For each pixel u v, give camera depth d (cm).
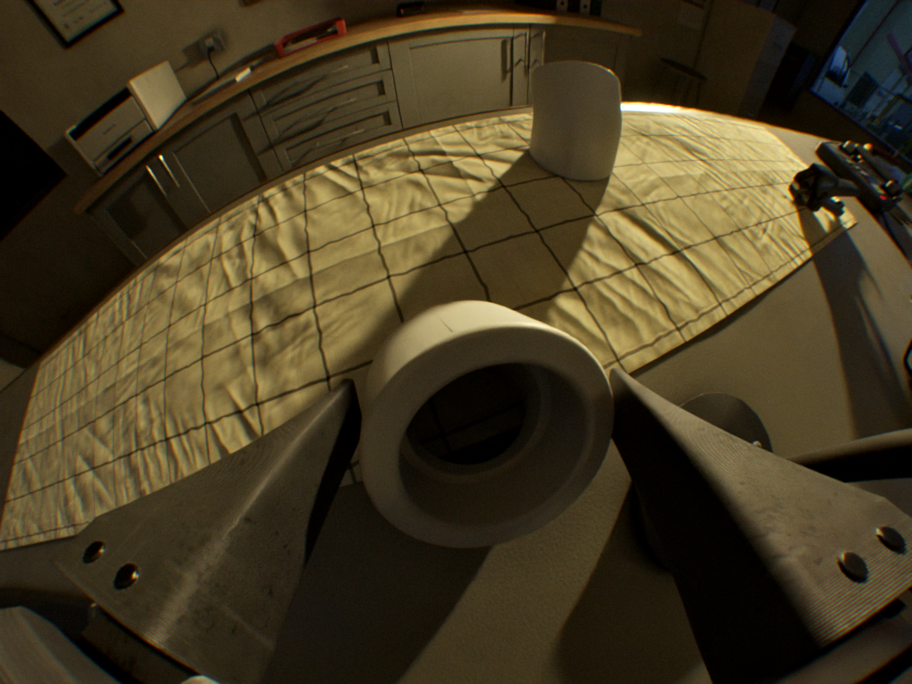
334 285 19.7
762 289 18.5
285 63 66.9
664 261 19.6
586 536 12.9
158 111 59.6
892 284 18.7
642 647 9.4
